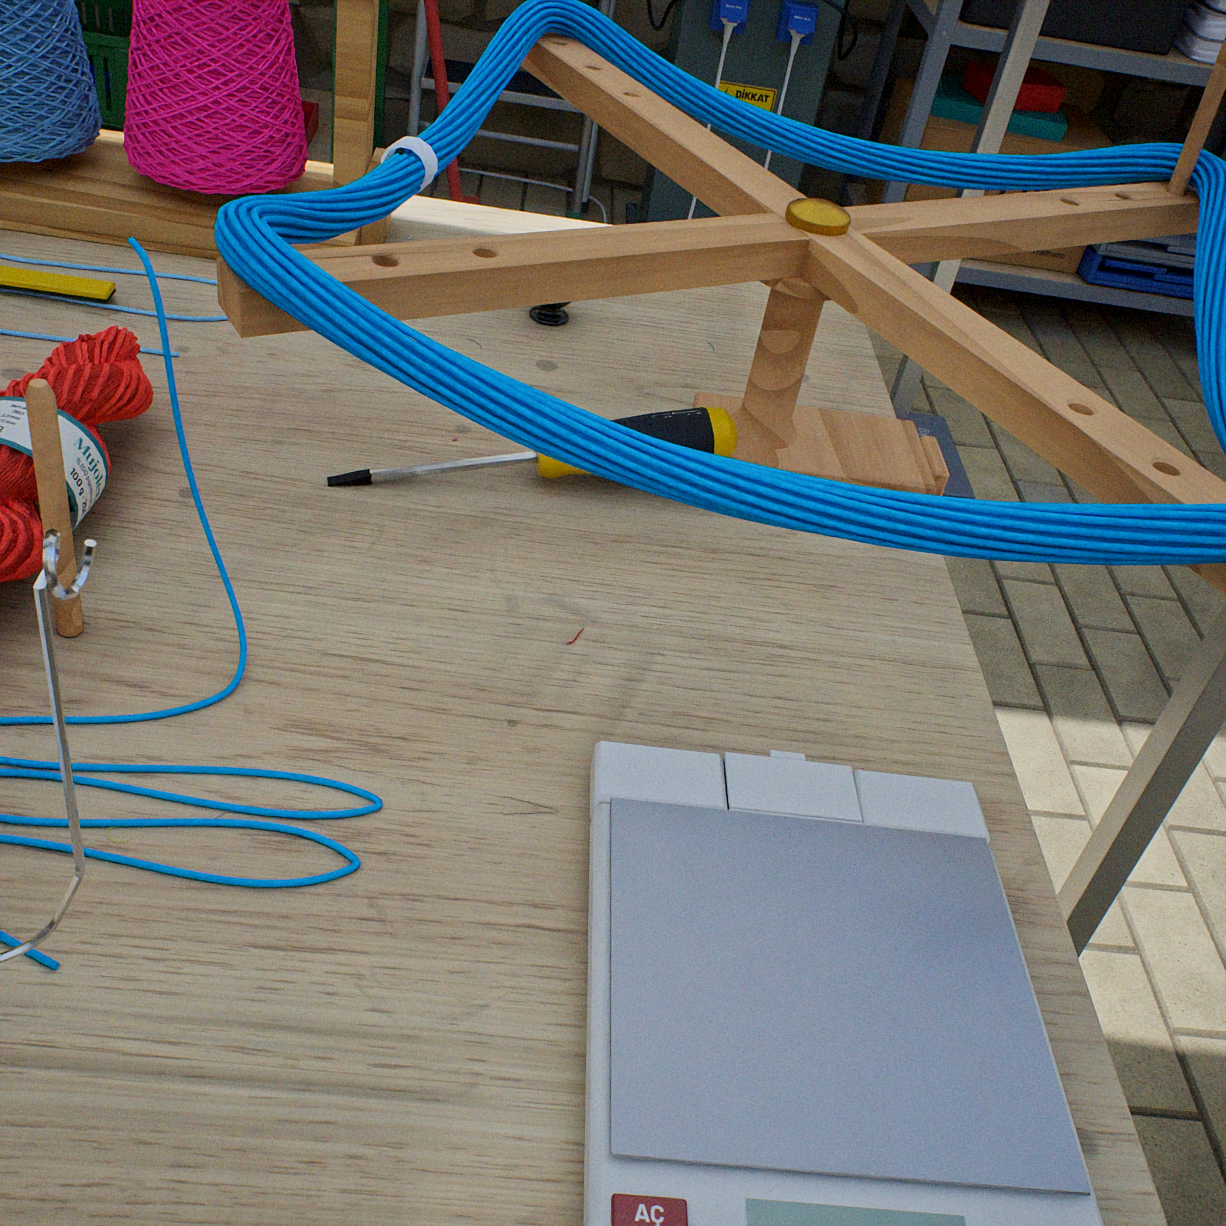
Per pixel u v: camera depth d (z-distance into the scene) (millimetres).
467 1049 406
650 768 488
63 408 571
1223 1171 1275
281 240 491
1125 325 2866
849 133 2946
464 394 488
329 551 590
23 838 439
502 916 448
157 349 699
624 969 412
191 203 802
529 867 466
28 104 760
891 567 649
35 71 754
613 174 3003
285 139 790
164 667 516
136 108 774
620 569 613
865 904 448
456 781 493
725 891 443
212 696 505
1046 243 713
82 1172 359
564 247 571
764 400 687
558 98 2725
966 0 2362
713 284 611
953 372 562
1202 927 1514
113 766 470
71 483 537
